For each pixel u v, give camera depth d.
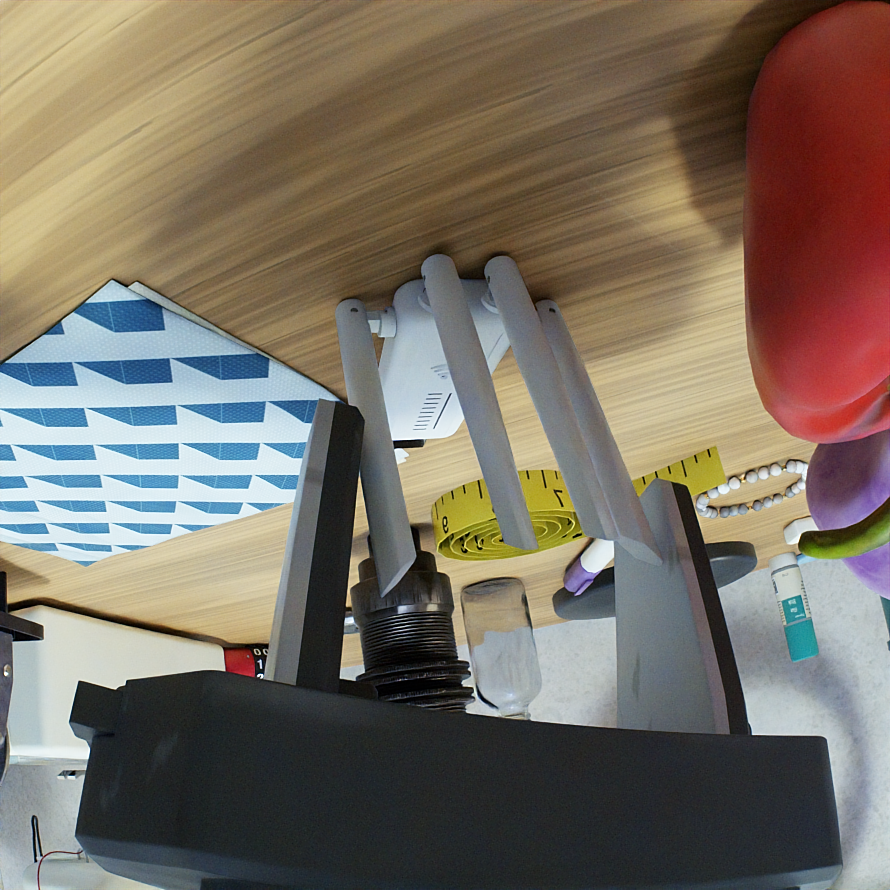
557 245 0.162
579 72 0.116
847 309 0.085
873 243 0.080
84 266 0.139
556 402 0.134
